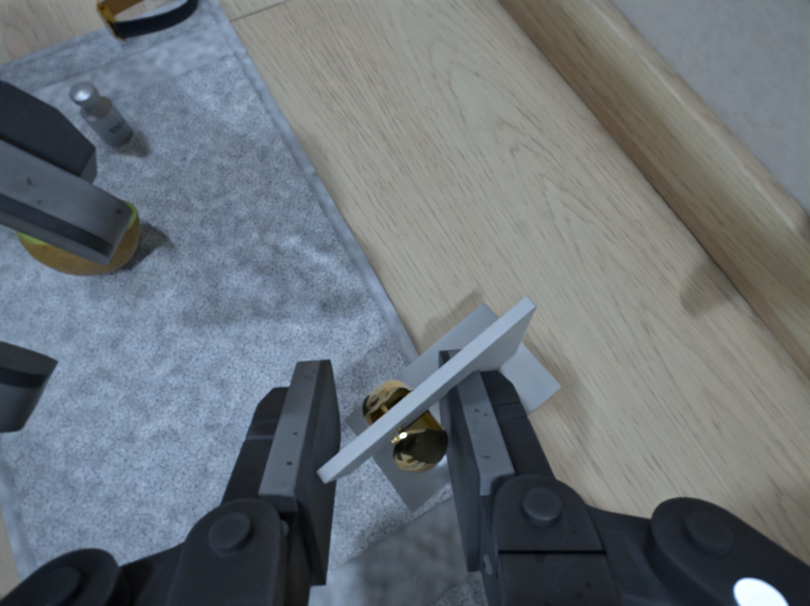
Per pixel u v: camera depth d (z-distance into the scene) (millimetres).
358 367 262
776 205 245
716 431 262
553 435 258
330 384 94
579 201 310
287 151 310
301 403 80
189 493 237
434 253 293
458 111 332
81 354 259
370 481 243
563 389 267
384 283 285
